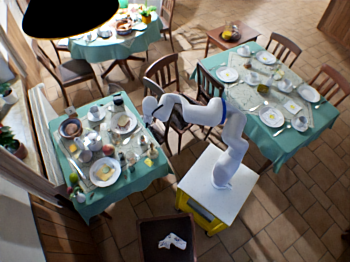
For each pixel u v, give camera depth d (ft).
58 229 3.895
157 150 4.825
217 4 13.992
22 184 2.827
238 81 6.163
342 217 6.267
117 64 10.139
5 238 2.233
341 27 11.505
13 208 2.765
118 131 5.028
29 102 5.992
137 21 7.906
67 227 4.414
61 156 4.676
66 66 7.736
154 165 4.616
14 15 8.855
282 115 5.404
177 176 7.031
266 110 5.524
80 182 4.350
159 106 3.222
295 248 5.801
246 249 5.811
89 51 7.133
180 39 11.422
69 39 7.420
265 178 7.051
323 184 6.930
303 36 12.203
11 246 2.265
